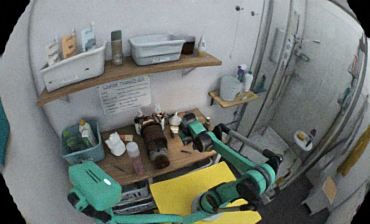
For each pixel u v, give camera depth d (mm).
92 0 342
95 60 404
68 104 587
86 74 419
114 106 756
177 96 935
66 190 496
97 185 176
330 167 1053
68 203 439
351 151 711
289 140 1755
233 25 760
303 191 1282
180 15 601
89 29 376
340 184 790
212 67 912
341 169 798
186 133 538
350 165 630
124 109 802
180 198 581
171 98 923
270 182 239
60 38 365
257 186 232
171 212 522
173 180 649
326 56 922
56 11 250
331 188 801
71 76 386
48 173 380
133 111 846
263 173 243
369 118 389
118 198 201
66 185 526
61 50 407
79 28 401
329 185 845
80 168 189
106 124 801
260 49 980
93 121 698
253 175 243
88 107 672
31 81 339
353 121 651
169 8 552
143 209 1074
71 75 384
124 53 608
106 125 805
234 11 690
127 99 773
